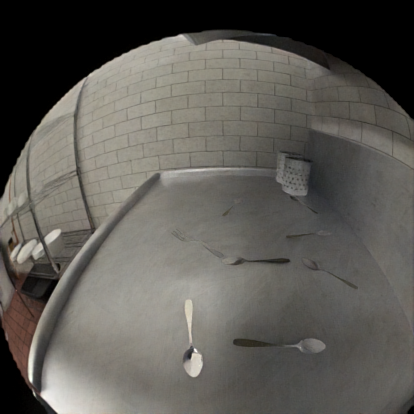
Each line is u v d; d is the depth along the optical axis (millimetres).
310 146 724
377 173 339
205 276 359
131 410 173
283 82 567
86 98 498
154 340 259
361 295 314
